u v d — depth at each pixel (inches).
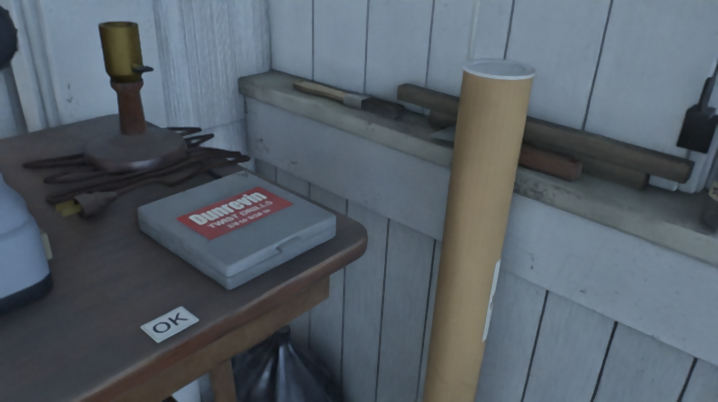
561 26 26.64
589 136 26.69
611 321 27.58
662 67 24.37
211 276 17.46
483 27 29.26
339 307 41.89
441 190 31.05
